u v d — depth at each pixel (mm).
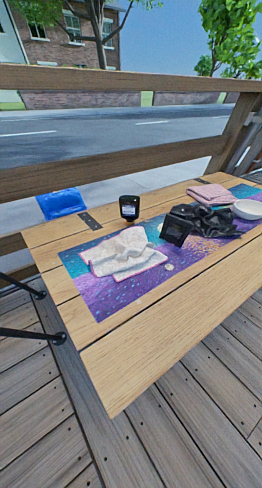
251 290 397
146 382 270
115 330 328
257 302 912
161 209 658
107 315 348
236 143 890
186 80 470
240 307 889
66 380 658
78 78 346
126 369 282
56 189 567
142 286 400
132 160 645
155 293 388
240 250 496
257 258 473
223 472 505
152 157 688
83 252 476
